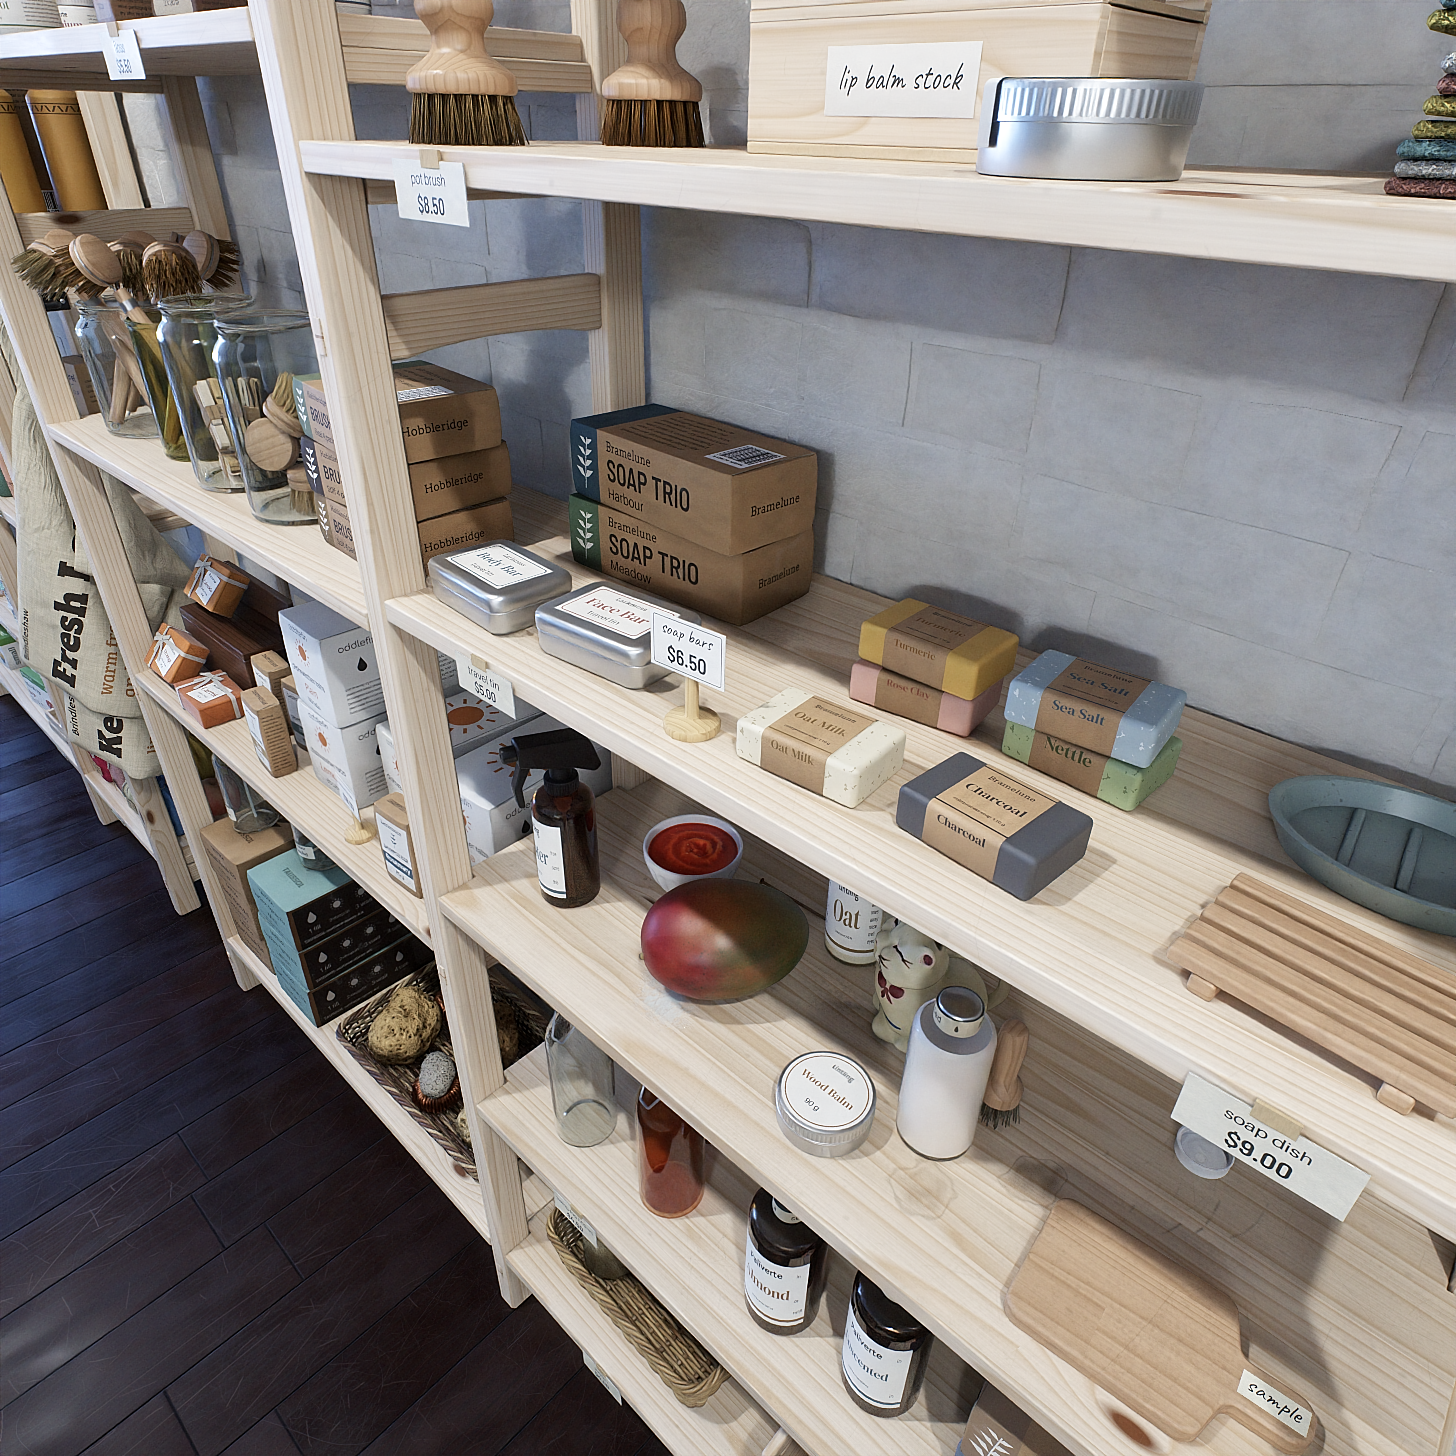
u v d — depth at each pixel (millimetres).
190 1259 1422
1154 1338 603
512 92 579
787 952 812
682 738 613
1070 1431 574
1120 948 467
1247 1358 609
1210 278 569
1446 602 549
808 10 497
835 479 812
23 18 908
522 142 604
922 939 756
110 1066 1706
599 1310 1236
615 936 914
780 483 717
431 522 862
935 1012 675
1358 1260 664
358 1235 1458
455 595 755
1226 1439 571
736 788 573
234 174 1310
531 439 1081
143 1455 1214
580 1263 1205
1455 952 469
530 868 994
